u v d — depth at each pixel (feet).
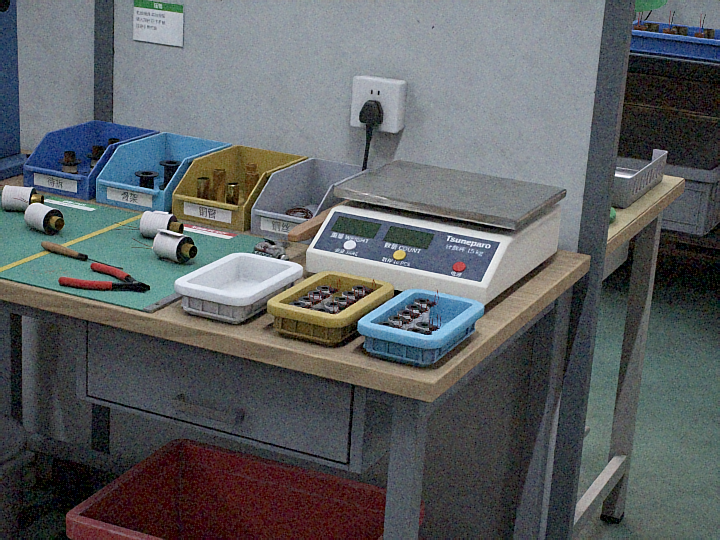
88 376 6.665
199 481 8.221
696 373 13.076
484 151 7.823
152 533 8.079
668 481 10.875
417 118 7.946
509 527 8.330
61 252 7.001
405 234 6.824
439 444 8.396
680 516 10.334
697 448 11.489
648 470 11.039
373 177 7.294
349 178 7.719
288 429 6.254
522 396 8.087
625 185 8.645
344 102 8.116
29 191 7.633
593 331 7.827
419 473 6.087
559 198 7.240
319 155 8.268
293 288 6.320
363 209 7.050
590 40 7.419
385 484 8.624
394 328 5.912
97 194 7.980
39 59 8.954
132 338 6.500
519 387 8.082
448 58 7.781
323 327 6.055
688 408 12.272
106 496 7.536
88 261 6.951
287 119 8.301
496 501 8.325
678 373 13.047
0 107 8.401
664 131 16.029
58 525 9.638
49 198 7.971
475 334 6.340
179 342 6.267
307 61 8.153
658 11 15.731
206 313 6.283
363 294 6.413
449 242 6.739
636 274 9.649
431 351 5.884
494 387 8.149
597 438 11.555
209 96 8.489
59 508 9.867
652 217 8.901
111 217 7.695
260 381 6.256
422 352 5.877
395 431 6.007
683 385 12.773
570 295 7.813
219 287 6.596
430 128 7.927
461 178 7.389
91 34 8.741
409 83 7.916
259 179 7.696
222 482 8.158
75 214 7.707
